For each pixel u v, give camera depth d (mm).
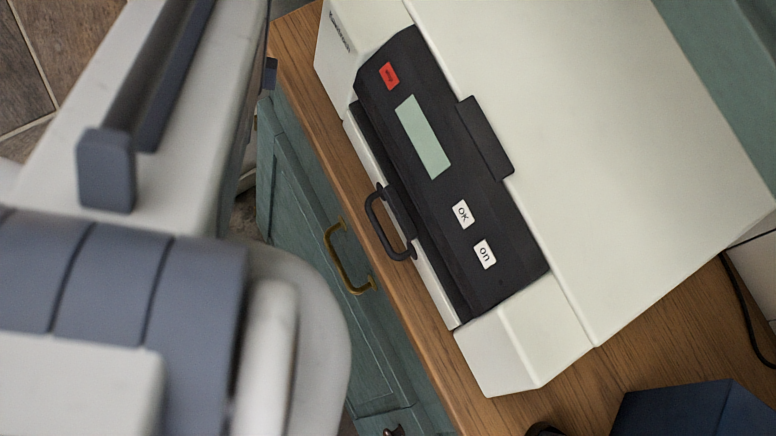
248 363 252
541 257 623
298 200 975
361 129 747
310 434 411
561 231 633
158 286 245
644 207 658
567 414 761
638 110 687
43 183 282
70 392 216
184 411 234
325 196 886
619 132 675
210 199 303
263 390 251
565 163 653
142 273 247
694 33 390
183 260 257
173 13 353
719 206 677
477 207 633
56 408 211
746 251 831
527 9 692
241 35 415
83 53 1585
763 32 358
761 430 601
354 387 1222
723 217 674
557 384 768
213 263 260
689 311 828
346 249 902
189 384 235
